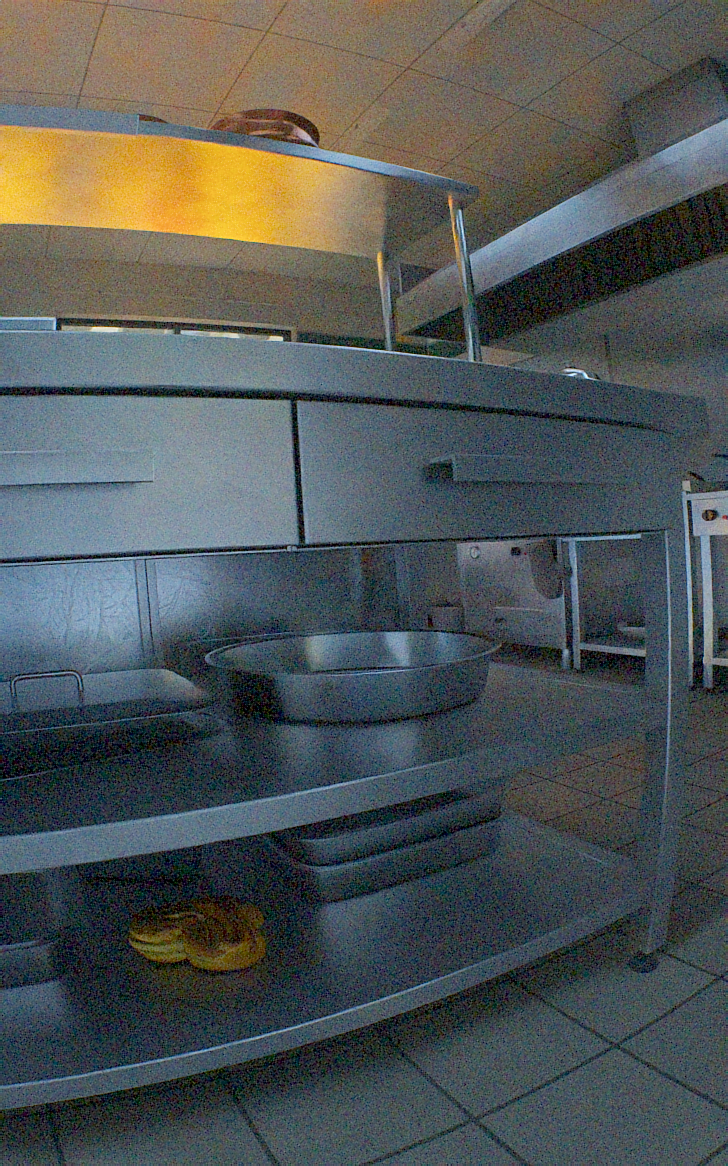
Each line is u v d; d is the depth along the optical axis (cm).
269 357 46.5
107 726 69.7
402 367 51.7
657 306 296.8
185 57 196.8
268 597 118.4
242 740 66.4
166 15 169.8
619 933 84.0
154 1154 43.0
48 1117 46.3
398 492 52.2
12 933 62.9
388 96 236.2
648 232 266.6
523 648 365.8
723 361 283.1
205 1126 48.0
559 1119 47.3
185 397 44.4
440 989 56.9
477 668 78.4
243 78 215.9
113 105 222.0
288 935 66.9
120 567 106.3
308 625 121.8
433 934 66.0
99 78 201.3
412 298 330.2
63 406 40.5
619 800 138.0
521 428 58.2
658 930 72.7
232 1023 49.7
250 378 45.8
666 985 68.8
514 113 249.3
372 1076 57.2
